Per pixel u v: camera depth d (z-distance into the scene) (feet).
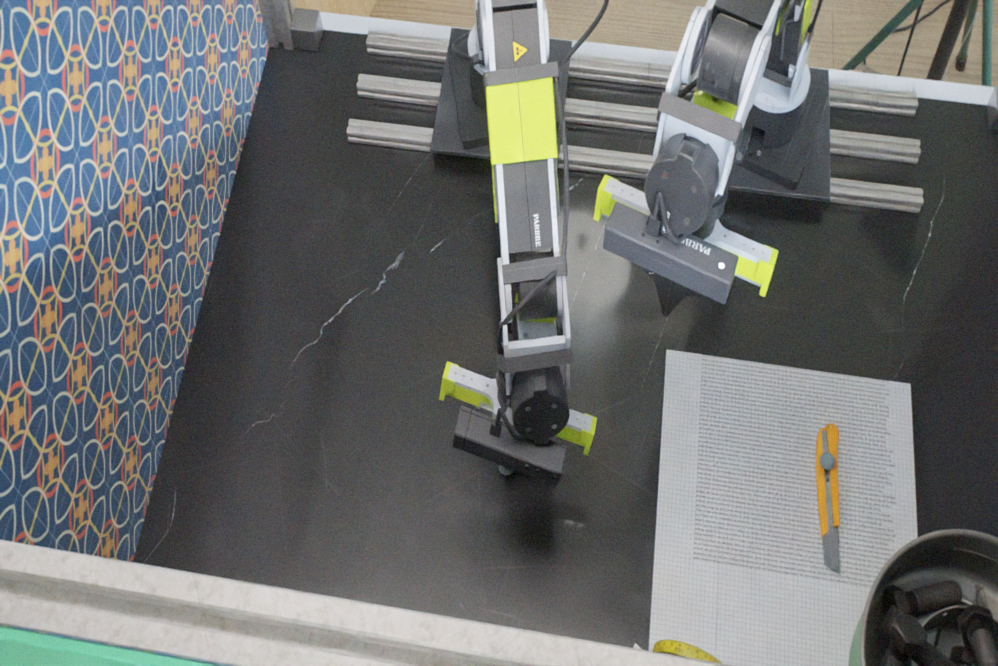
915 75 8.686
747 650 4.123
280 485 4.473
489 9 3.686
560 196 5.027
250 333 4.779
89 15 3.631
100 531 4.045
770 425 4.507
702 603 4.204
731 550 4.289
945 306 4.714
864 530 4.304
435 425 4.562
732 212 4.956
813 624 4.155
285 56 5.440
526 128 3.699
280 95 5.336
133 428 4.255
